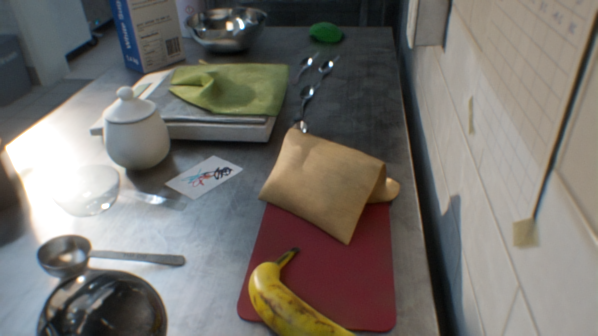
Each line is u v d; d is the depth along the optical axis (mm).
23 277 555
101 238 610
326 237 590
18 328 493
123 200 679
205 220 633
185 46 1279
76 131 870
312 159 614
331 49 1215
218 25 1309
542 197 303
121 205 669
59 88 3433
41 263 526
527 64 332
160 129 727
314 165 608
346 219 577
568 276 263
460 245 522
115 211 658
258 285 483
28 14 3219
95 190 704
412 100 1030
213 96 831
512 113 358
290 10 2933
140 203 672
